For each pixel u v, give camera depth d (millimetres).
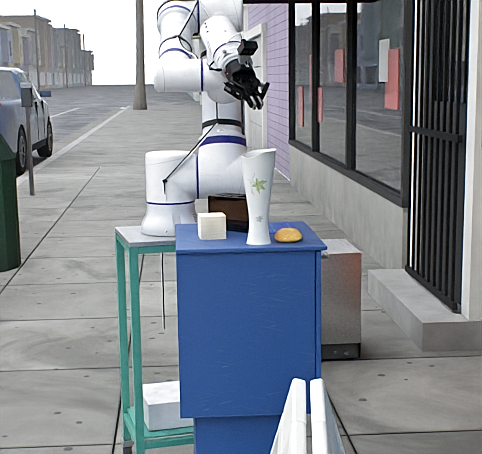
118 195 10664
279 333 2392
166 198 2905
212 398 2411
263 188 2348
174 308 5408
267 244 2381
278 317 2384
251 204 2365
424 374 4160
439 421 3594
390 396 3881
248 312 2376
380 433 3487
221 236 2465
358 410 3724
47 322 5133
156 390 3117
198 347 2384
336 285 4280
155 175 2908
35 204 9987
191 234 2548
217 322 2375
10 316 5273
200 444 2464
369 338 4740
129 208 9587
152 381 4112
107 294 5780
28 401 3877
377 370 4225
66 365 4358
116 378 4159
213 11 3029
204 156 2937
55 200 10296
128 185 11647
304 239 2447
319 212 9135
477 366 4264
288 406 1535
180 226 2687
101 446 3393
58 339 4795
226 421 2457
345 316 4311
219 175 2903
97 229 8278
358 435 3470
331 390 3964
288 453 1320
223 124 2951
